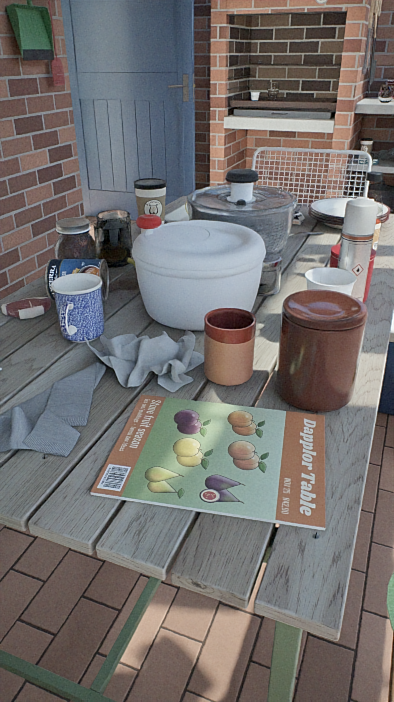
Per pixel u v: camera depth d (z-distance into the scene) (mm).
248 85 4111
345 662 1186
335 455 689
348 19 3225
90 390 811
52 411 770
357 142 4034
